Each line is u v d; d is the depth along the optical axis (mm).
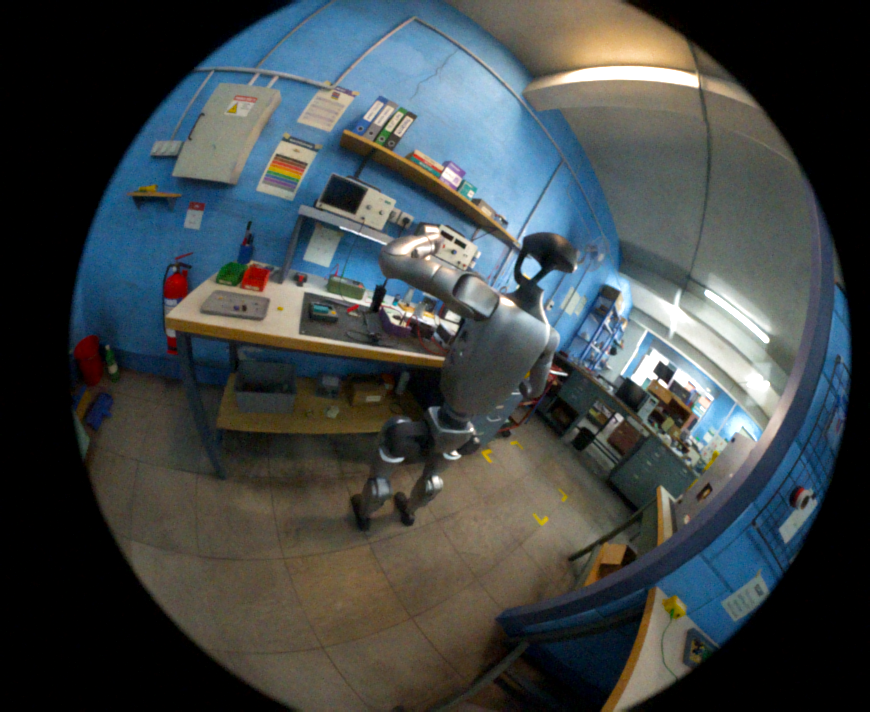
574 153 1230
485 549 918
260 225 631
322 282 902
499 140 954
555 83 533
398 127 577
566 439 2627
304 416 955
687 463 1372
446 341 898
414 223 1084
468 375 466
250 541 389
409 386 1707
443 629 433
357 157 702
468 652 333
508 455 1815
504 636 431
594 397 2326
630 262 2740
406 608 487
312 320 573
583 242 1989
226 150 253
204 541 222
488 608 580
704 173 492
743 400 2145
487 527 1067
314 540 584
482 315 421
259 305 470
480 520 1099
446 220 1168
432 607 529
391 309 900
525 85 686
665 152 635
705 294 1681
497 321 422
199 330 276
